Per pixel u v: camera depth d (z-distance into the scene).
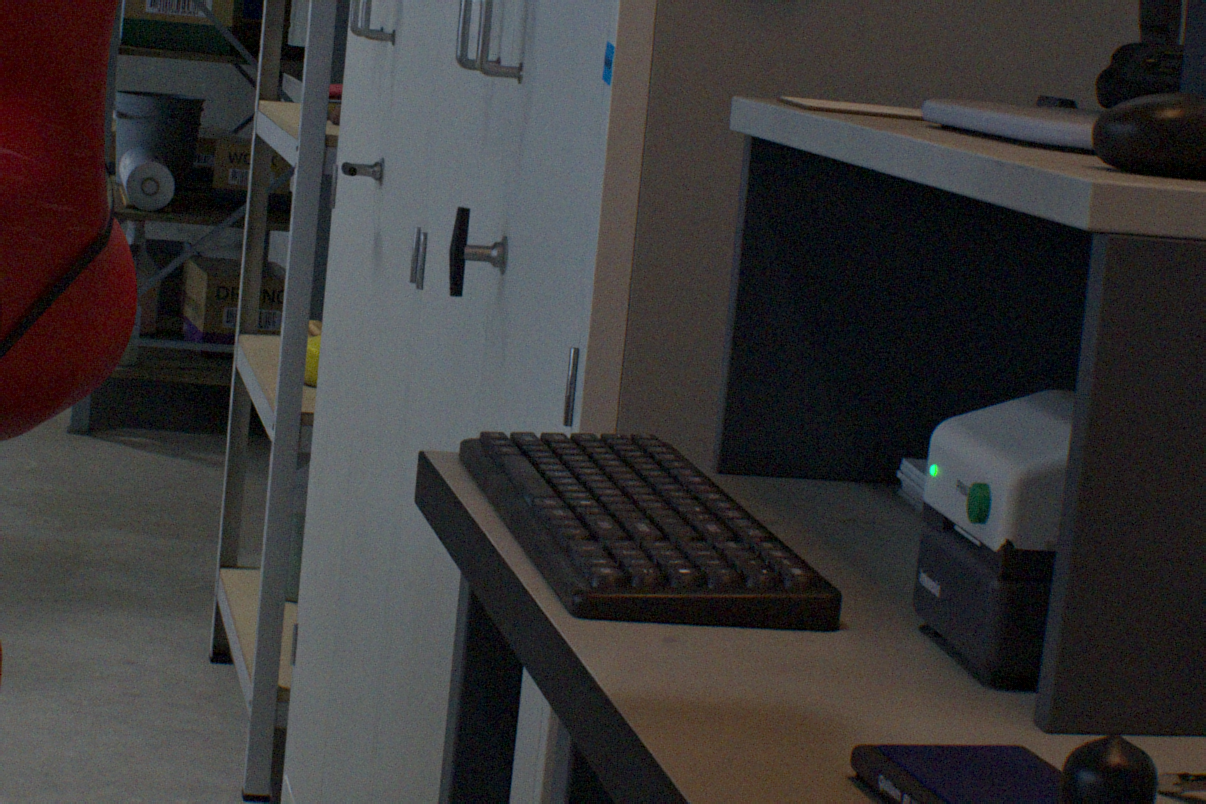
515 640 1.427
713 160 2.131
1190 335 1.189
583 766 1.417
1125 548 1.193
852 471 1.827
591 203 2.154
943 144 1.385
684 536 1.474
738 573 1.402
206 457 7.004
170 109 7.944
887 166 1.470
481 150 2.695
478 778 1.772
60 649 4.938
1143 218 1.182
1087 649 1.195
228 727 4.534
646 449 1.743
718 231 2.135
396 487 3.087
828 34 2.133
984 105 1.552
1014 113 1.464
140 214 7.202
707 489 1.608
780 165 1.804
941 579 1.343
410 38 3.268
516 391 2.407
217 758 4.346
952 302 1.825
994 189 1.300
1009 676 1.274
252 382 4.561
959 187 1.351
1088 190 1.180
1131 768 0.869
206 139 8.352
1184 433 1.192
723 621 1.367
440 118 2.980
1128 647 1.198
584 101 2.213
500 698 1.769
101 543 5.868
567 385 2.158
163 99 7.936
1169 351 1.188
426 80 3.108
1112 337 1.185
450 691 1.798
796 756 1.135
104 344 1.054
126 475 6.662
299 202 4.067
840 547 1.598
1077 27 2.156
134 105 7.952
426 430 2.902
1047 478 1.260
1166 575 1.197
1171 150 1.240
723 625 1.369
